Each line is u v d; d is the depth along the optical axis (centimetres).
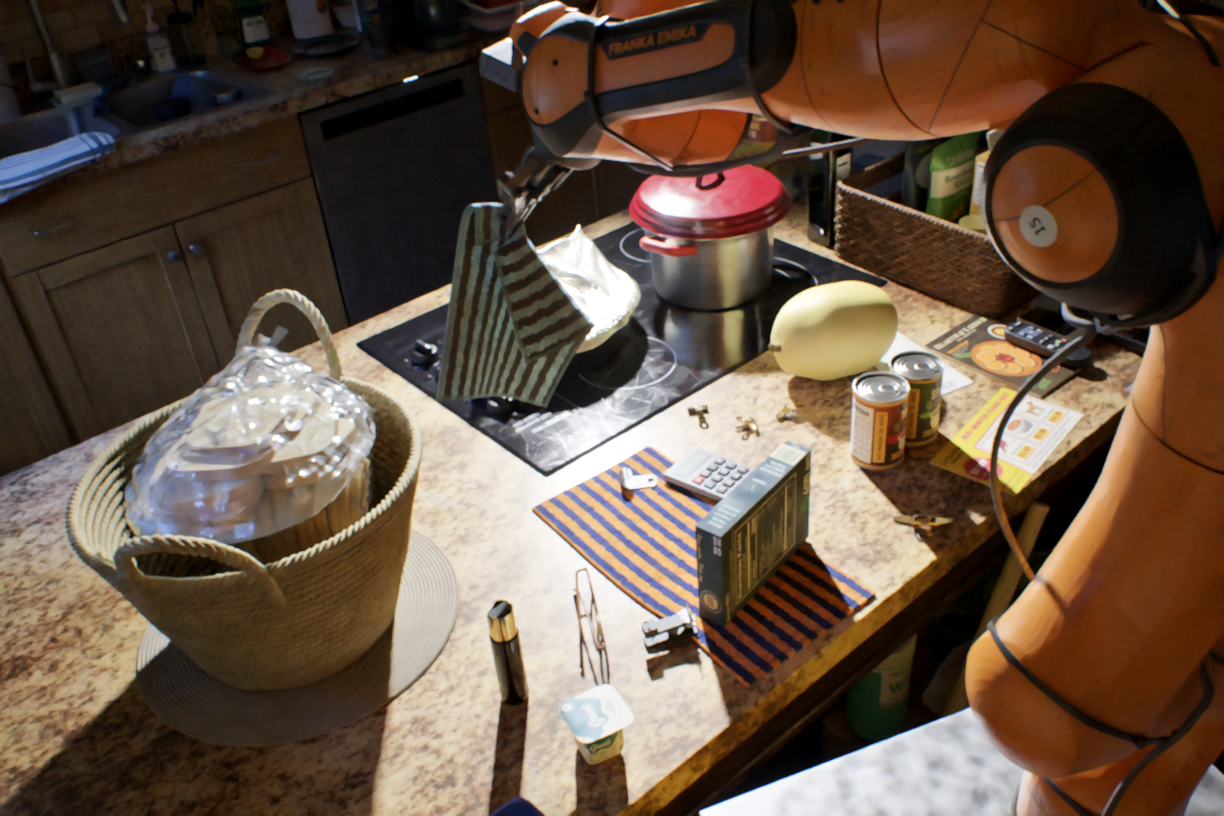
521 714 119.0
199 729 119.6
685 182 185.3
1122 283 52.0
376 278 342.3
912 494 145.1
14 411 284.6
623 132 79.7
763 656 123.0
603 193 391.5
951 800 102.8
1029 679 66.0
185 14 322.8
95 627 134.2
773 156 74.1
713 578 123.7
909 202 201.1
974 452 151.6
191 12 333.5
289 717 120.3
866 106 65.3
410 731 118.0
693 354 176.4
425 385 173.9
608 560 137.7
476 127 345.5
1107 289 52.6
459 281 111.7
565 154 81.2
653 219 180.3
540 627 129.5
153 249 291.8
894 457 148.8
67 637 133.1
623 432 160.5
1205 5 59.2
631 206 187.5
